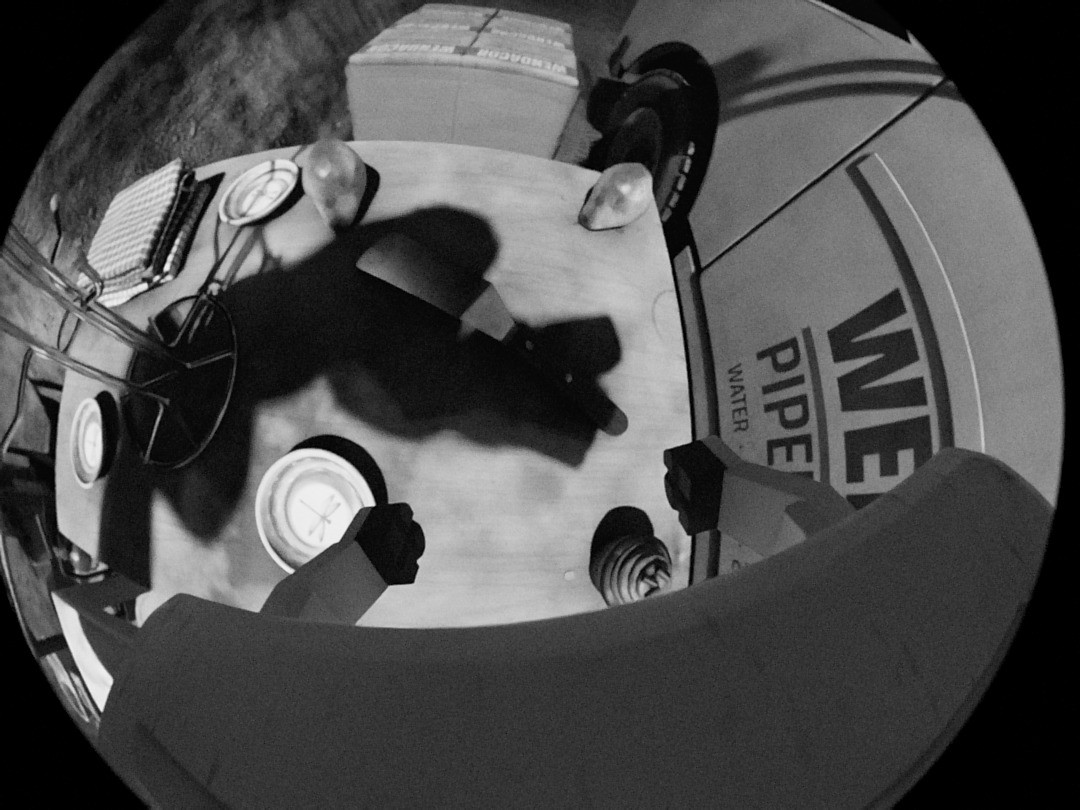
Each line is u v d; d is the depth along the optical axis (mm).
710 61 420
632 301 311
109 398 163
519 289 284
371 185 271
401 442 239
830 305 327
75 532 111
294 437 219
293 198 249
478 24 737
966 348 115
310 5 467
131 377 177
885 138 136
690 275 671
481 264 280
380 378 243
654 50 632
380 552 73
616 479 273
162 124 279
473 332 267
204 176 223
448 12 744
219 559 183
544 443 264
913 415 202
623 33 769
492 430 256
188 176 177
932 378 173
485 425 256
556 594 244
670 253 903
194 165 484
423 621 217
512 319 277
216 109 447
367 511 83
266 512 189
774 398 443
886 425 243
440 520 235
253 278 228
